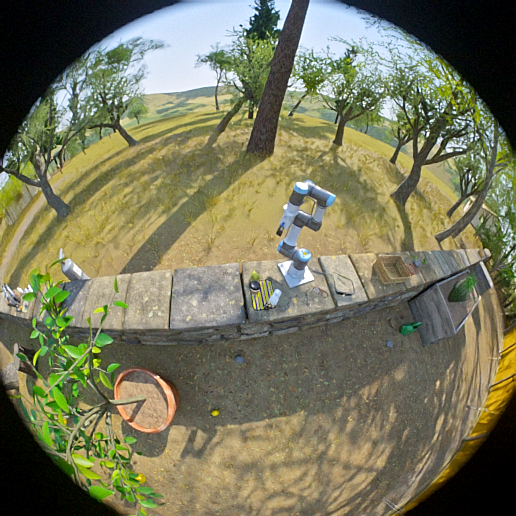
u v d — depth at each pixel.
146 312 0.940
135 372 0.960
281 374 1.438
